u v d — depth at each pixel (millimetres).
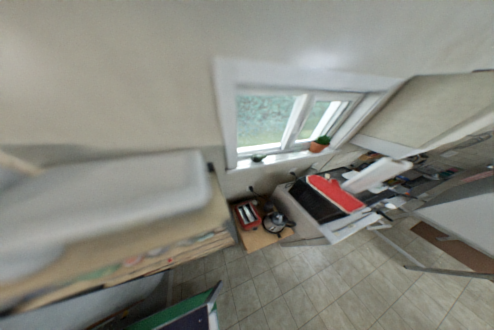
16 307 360
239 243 1395
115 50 207
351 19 283
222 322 921
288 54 297
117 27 190
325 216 606
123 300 767
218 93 305
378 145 687
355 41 325
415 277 1185
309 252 1340
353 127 689
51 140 276
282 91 435
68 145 295
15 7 154
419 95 515
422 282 1155
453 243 1465
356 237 1495
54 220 168
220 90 301
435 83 474
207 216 355
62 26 174
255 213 797
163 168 285
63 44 186
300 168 931
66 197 205
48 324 461
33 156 289
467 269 1253
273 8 229
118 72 228
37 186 224
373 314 978
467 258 1334
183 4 193
